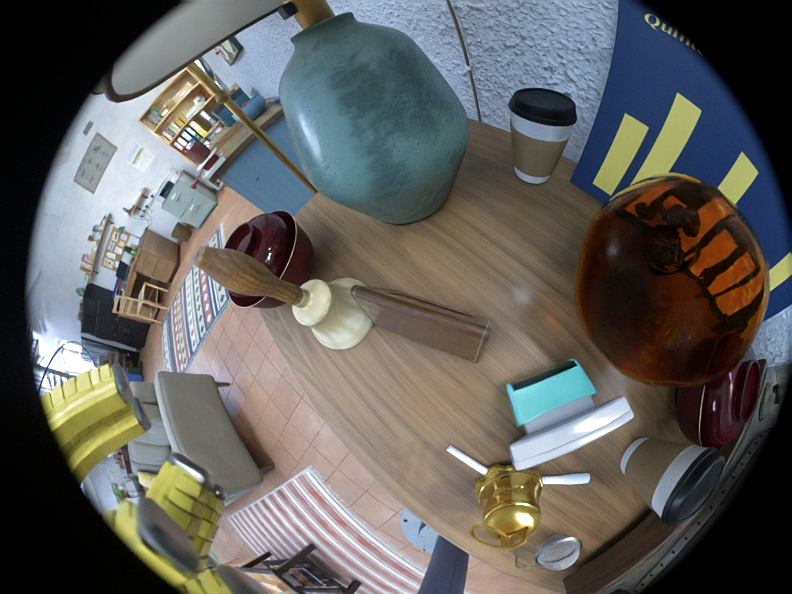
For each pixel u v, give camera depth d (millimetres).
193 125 1304
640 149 104
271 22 169
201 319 1566
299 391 1080
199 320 1576
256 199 694
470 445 165
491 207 221
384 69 82
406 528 684
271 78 511
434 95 107
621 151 123
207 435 755
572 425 103
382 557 658
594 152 150
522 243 202
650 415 117
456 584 263
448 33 143
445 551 444
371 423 193
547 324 176
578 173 185
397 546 680
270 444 1037
